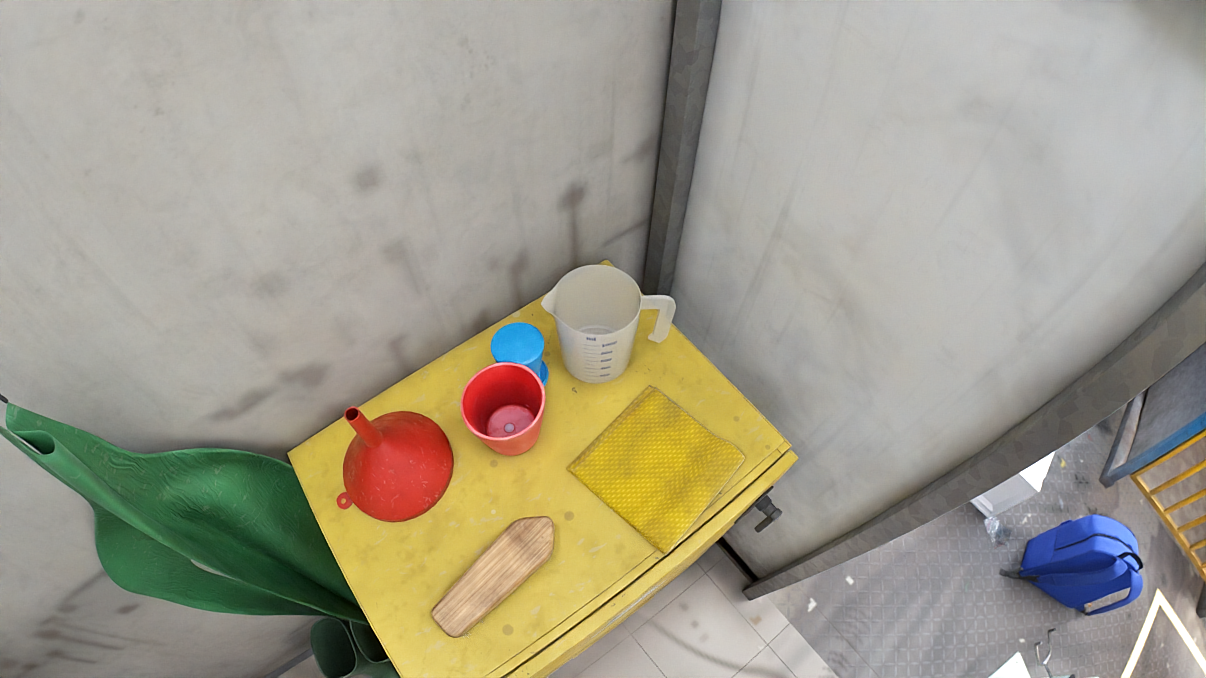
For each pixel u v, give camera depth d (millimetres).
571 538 649
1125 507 1579
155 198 354
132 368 436
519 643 578
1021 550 1534
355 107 432
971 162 416
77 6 208
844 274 639
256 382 577
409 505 642
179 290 427
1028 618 1397
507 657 568
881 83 451
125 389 443
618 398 755
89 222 319
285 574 797
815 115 543
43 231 288
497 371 679
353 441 678
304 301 550
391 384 760
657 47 610
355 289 590
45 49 208
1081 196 335
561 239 781
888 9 396
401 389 758
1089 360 393
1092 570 1200
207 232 412
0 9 162
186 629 820
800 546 1130
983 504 1625
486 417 720
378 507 636
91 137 279
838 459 850
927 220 494
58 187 279
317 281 544
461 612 549
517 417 729
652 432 722
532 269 788
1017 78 333
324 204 484
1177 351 278
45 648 541
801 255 688
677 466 696
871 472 789
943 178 452
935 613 1445
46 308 326
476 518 660
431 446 672
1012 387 493
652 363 786
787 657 1405
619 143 705
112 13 232
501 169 608
